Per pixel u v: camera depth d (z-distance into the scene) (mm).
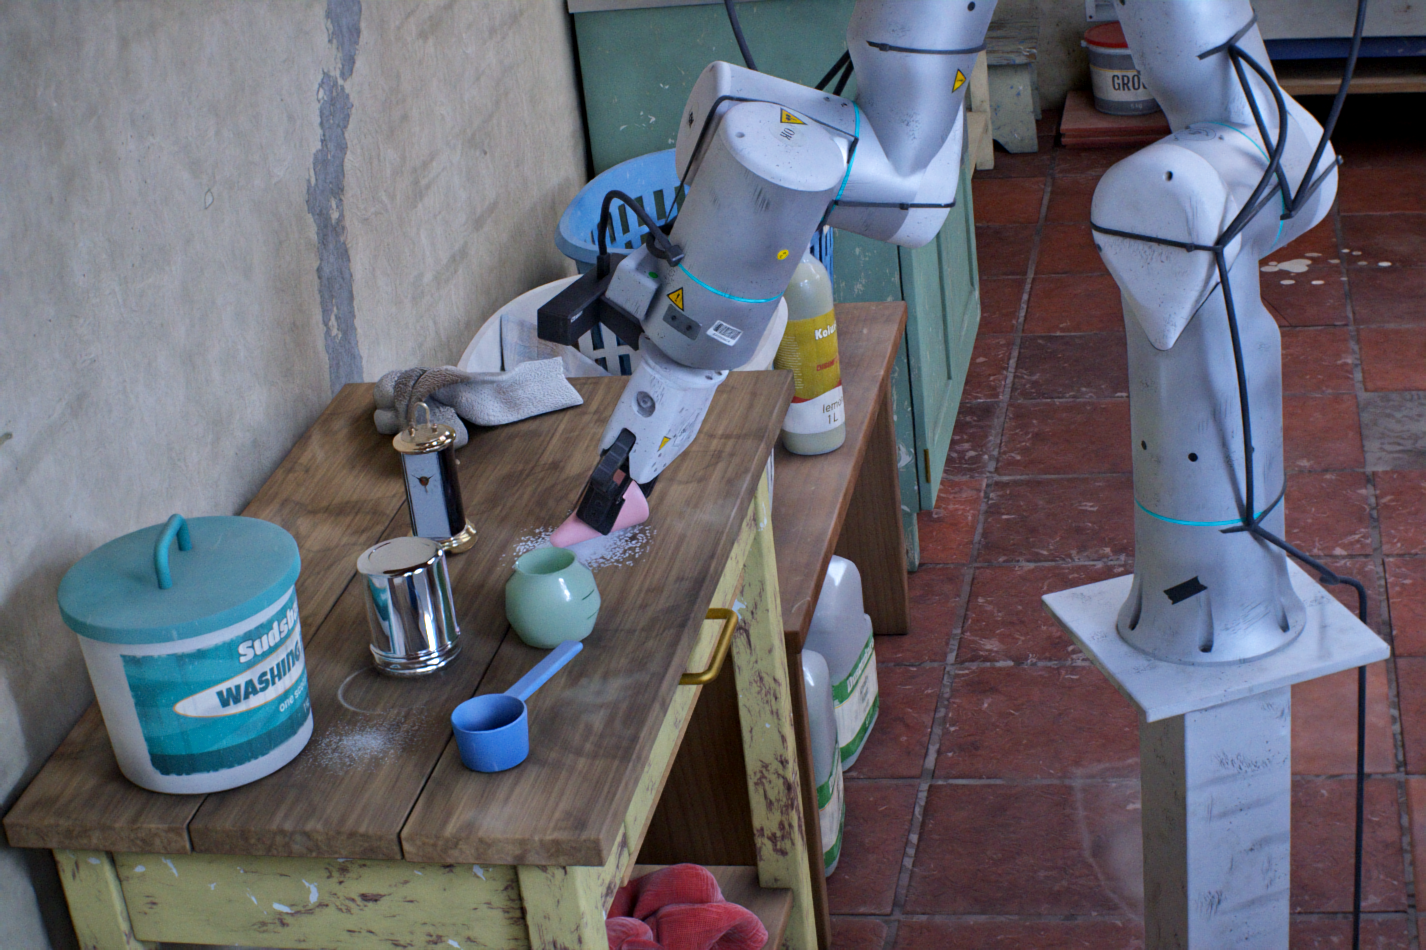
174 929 1796
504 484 2178
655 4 3288
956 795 3036
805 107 1912
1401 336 4196
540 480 2178
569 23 3354
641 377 1936
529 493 2155
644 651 1869
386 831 1673
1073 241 4801
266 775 1751
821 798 2853
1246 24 1911
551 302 1942
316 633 1955
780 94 1910
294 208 2376
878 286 3410
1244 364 1920
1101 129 5303
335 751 1780
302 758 1775
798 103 1912
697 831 2721
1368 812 2886
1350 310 4334
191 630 1671
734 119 1827
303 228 2398
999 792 3031
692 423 1999
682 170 1927
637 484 2079
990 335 4407
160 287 2074
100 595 1715
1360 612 2111
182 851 1712
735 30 1977
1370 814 2881
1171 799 2110
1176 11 1897
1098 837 2913
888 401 3289
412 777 1735
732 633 2038
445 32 2834
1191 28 1898
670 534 2049
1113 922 2751
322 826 1686
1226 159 1878
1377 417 3907
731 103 1889
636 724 1770
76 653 1906
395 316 2655
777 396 2292
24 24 1832
